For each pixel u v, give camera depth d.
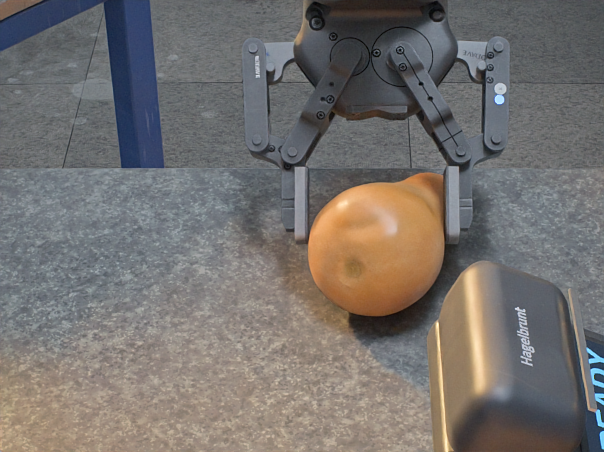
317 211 0.820
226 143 2.153
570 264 0.780
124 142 1.269
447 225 0.735
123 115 1.249
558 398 0.491
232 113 2.214
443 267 0.780
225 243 0.800
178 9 2.462
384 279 0.711
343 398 0.705
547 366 0.501
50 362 0.728
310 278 0.775
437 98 0.737
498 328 0.508
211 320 0.751
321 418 0.695
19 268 0.786
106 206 0.827
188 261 0.788
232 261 0.787
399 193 0.725
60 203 0.830
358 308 0.728
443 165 2.100
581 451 0.506
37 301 0.765
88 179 0.848
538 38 2.369
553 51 2.338
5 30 1.093
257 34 2.393
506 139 0.738
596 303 0.755
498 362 0.494
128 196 0.834
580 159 2.106
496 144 0.738
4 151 2.149
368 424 0.692
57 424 0.695
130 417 0.698
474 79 0.752
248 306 0.759
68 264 0.788
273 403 0.704
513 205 0.821
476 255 0.787
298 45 0.750
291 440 0.684
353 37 0.749
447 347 0.525
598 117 2.189
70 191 0.839
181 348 0.735
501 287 0.525
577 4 2.455
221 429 0.691
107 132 2.182
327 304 0.759
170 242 0.801
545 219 0.811
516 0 2.467
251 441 0.684
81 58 2.347
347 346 0.734
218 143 2.153
